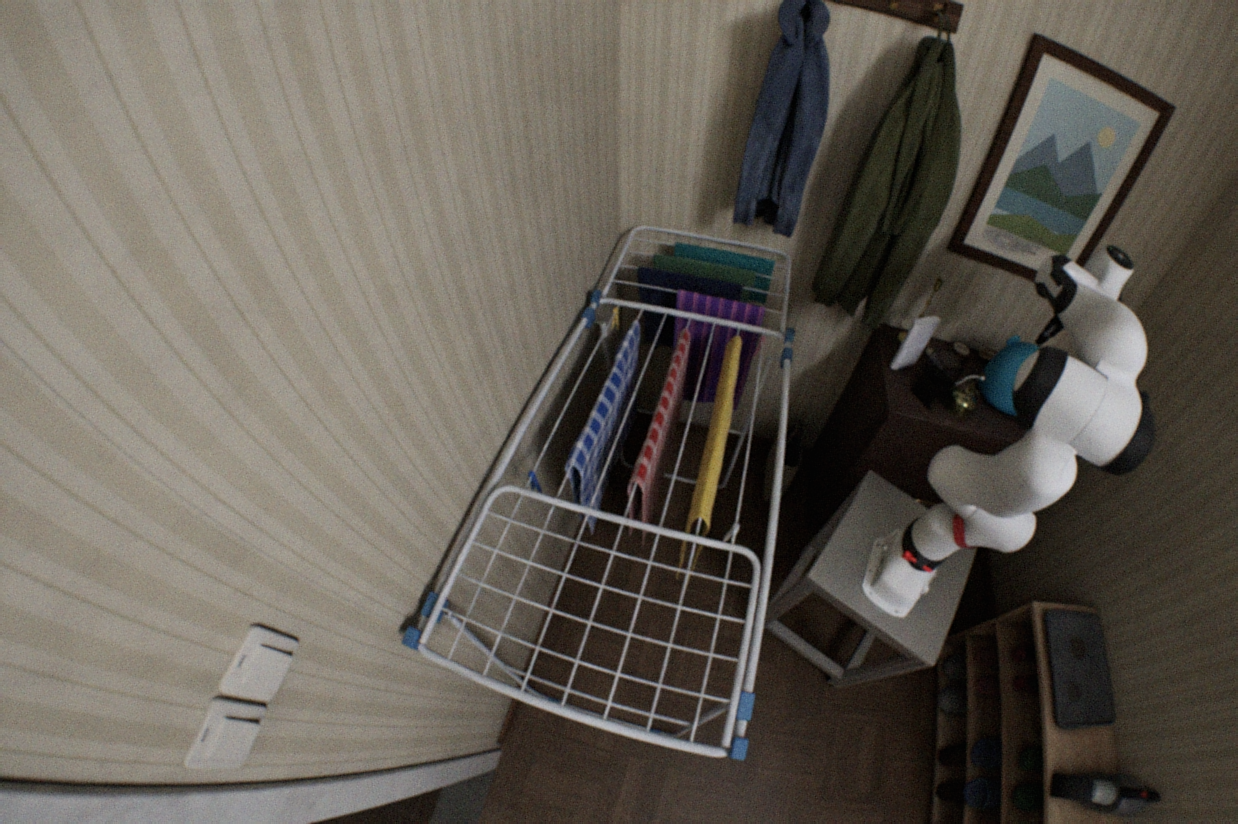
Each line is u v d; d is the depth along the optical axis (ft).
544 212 2.602
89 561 0.480
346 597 1.461
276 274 0.964
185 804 0.565
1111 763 1.825
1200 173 1.820
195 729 0.697
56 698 0.334
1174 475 2.272
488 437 2.574
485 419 2.495
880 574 2.838
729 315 3.660
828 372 4.955
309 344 1.153
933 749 3.455
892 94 2.612
